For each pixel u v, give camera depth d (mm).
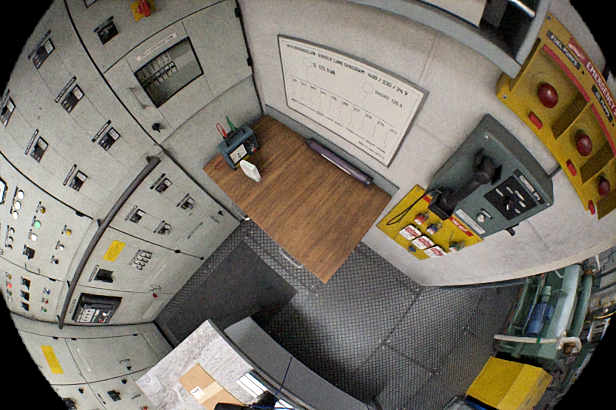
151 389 439
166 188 780
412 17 97
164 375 505
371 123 604
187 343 606
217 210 1235
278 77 735
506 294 1265
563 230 239
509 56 65
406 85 413
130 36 277
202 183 1007
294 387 940
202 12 403
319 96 667
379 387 1061
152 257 916
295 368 1011
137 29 279
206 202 1099
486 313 1226
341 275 1502
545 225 301
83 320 448
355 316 1360
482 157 312
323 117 749
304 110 794
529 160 251
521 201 287
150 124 547
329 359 1212
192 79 578
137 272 845
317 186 844
